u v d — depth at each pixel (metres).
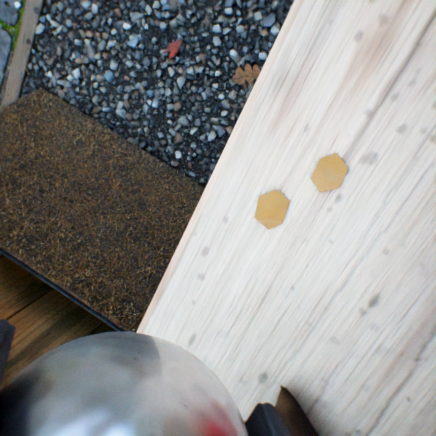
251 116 0.161
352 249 0.162
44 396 0.071
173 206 1.073
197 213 0.179
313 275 0.169
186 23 1.059
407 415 0.172
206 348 0.193
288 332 0.179
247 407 0.194
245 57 1.033
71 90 1.187
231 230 0.175
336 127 0.153
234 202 0.171
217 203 0.174
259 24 1.007
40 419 0.068
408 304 0.161
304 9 0.147
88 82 1.176
